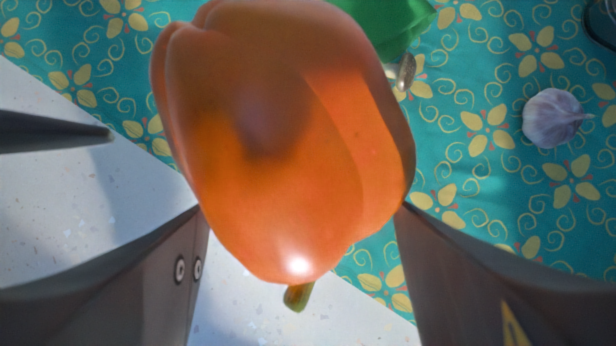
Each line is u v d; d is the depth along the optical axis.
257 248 0.112
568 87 0.450
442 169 0.448
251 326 0.444
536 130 0.417
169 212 0.455
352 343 0.439
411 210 0.132
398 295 0.440
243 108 0.100
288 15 0.104
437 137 0.451
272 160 0.102
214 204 0.109
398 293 0.440
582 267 0.436
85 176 0.461
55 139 0.120
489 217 0.443
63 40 0.472
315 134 0.105
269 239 0.110
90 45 0.471
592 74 0.450
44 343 0.059
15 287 0.072
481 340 0.085
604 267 0.436
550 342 0.062
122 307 0.083
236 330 0.444
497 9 0.458
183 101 0.107
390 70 0.438
